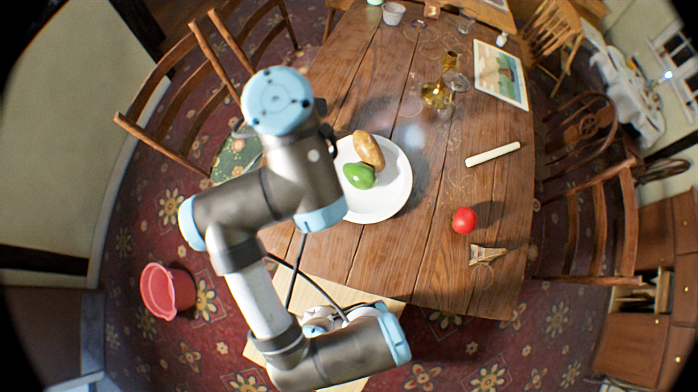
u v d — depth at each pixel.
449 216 0.596
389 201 0.582
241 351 1.132
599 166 1.453
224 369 1.088
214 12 0.538
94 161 1.066
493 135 0.659
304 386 0.234
